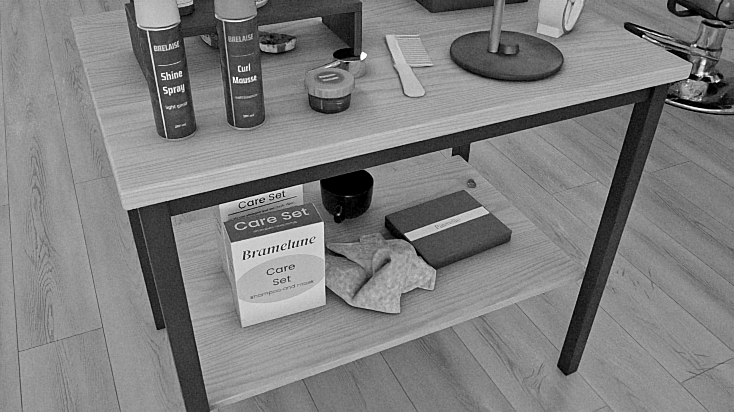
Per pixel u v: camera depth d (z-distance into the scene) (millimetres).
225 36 776
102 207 1999
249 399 1447
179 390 1462
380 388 1479
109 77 970
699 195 2109
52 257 1811
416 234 1402
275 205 1253
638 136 1132
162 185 755
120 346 1560
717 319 1666
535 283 1328
